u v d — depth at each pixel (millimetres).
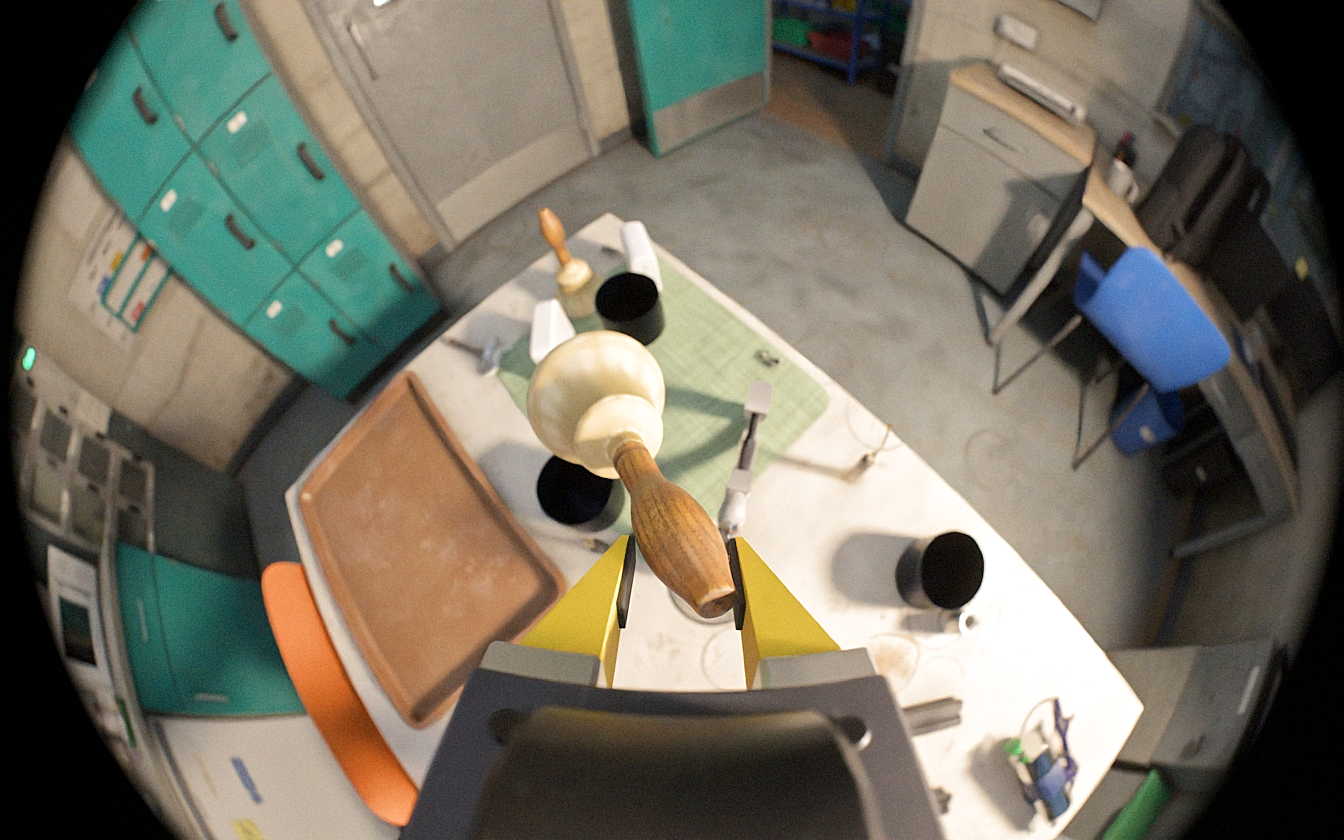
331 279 1035
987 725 278
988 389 1213
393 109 1102
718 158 1869
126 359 589
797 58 2530
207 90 326
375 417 519
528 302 583
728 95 1861
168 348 793
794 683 69
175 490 809
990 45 895
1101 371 1175
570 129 1755
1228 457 535
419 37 949
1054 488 1026
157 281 624
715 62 1639
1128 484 959
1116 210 612
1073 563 902
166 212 413
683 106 1747
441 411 518
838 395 474
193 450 1075
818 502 423
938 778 260
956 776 256
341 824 473
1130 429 939
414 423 511
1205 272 507
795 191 1709
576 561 419
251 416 1334
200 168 449
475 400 519
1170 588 714
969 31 915
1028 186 935
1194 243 444
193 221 512
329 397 1486
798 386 481
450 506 454
